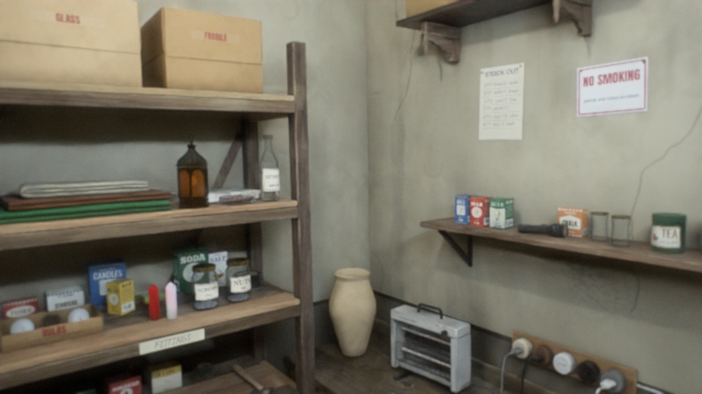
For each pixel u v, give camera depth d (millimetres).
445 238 1996
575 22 1581
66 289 1751
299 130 1808
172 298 1652
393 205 2473
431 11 1855
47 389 1799
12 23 1316
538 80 1785
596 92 1617
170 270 2036
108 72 1469
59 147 1776
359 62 2542
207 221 1619
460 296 2157
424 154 2274
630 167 1551
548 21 1738
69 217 1420
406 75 2333
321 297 2490
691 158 1415
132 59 1508
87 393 1761
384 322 2562
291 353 2405
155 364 1965
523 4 1742
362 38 2545
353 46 2514
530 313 1879
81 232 1403
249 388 1941
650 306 1532
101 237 1435
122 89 1449
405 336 2125
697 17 1380
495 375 2006
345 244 2559
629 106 1537
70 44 1401
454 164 2132
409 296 2424
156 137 1972
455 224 1945
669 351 1497
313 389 1913
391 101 2431
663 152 1473
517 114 1861
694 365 1445
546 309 1823
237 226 2199
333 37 2439
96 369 1892
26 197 1405
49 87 1341
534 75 1796
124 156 1906
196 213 1601
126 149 1909
